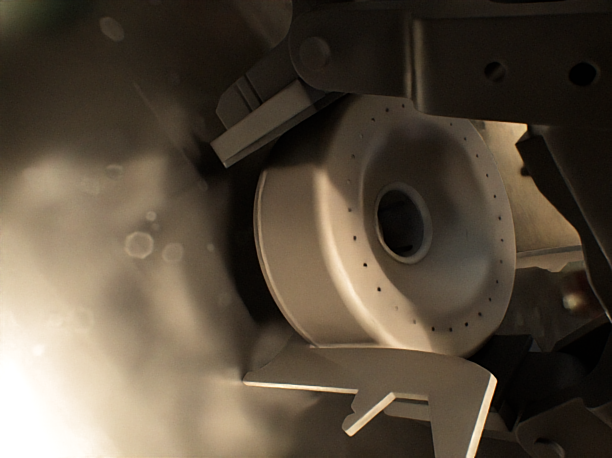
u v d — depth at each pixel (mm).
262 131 100
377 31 72
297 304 107
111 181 117
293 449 132
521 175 228
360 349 101
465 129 127
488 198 128
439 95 66
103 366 109
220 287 128
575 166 66
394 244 133
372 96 108
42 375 102
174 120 129
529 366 108
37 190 108
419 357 88
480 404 73
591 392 83
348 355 103
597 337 101
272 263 108
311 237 96
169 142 127
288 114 93
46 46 115
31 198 107
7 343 100
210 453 119
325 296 98
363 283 97
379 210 138
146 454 111
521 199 224
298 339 122
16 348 100
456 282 121
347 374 99
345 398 145
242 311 131
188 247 125
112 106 121
